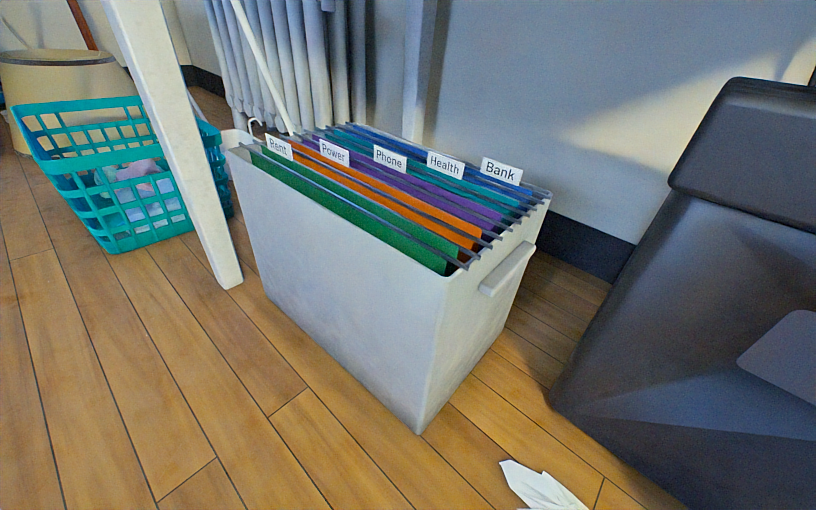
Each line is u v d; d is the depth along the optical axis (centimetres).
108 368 41.9
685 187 23.2
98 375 41.1
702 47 43.7
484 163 39.1
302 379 43.0
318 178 35.8
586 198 61.7
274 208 37.1
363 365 39.7
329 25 70.7
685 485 33.7
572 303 59.5
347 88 79.3
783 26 38.6
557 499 33.7
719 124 20.7
